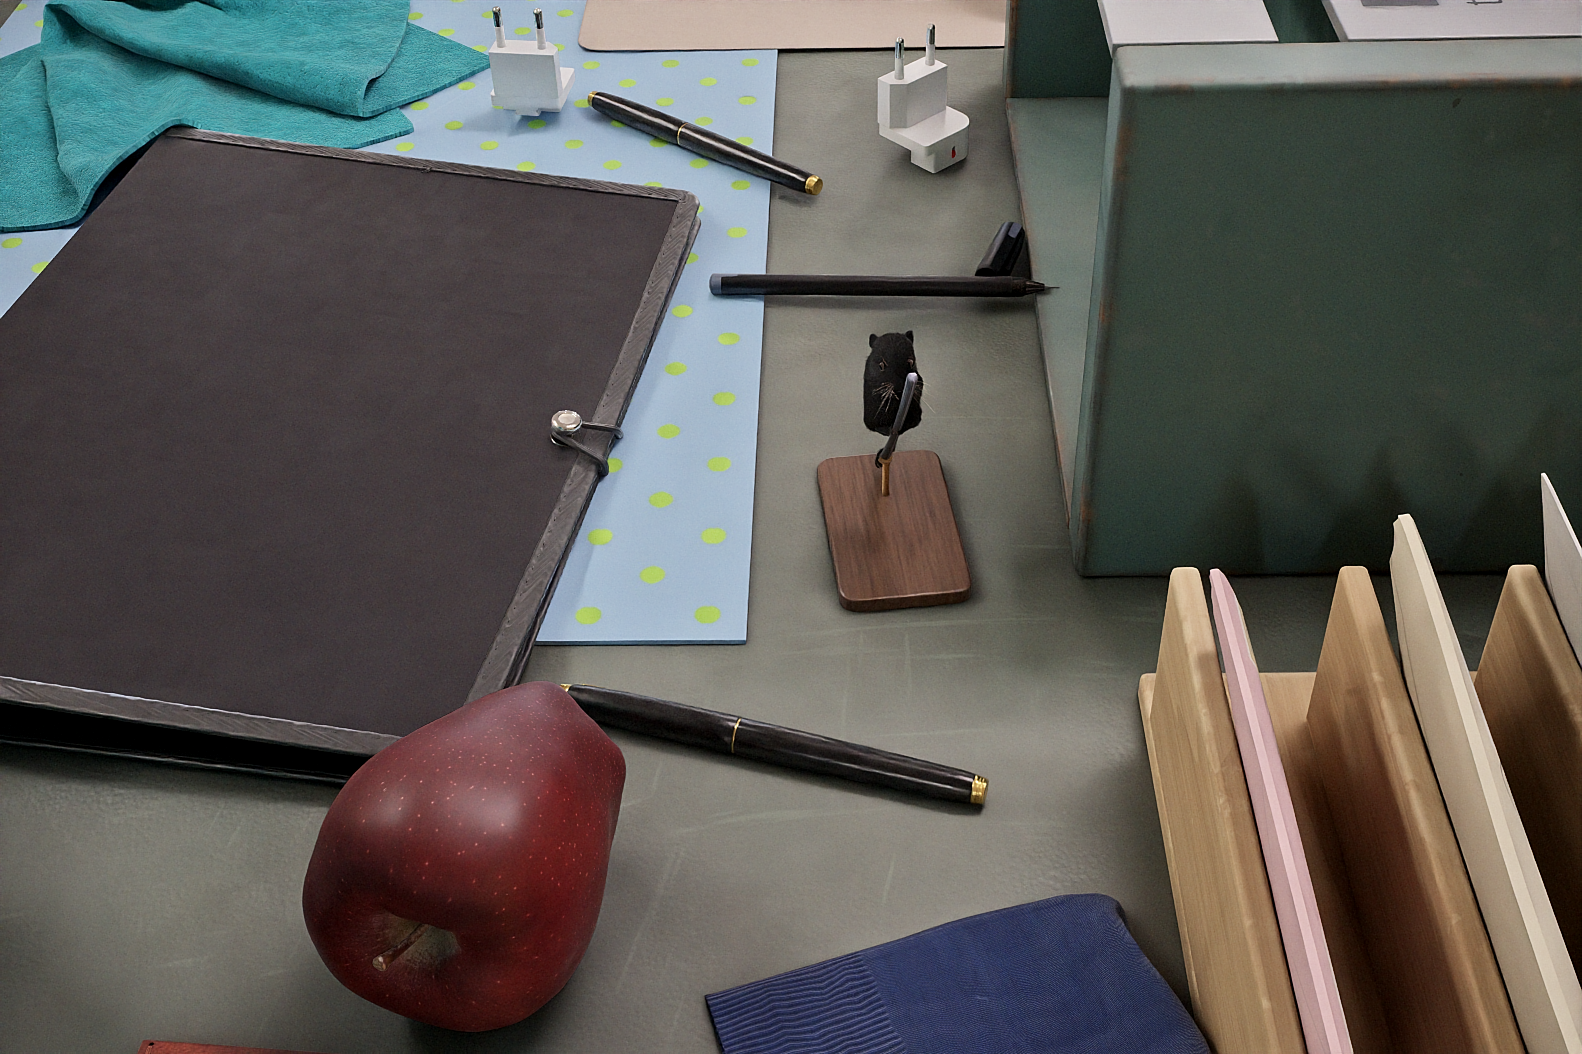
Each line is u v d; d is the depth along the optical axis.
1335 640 0.505
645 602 0.599
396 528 0.611
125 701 0.545
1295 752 0.531
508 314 0.707
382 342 0.689
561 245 0.743
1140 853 0.517
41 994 0.492
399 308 0.706
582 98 0.867
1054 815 0.529
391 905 0.435
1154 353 0.544
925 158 0.807
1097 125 0.825
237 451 0.637
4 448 0.632
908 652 0.581
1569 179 0.503
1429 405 0.555
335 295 0.710
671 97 0.865
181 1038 0.480
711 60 0.893
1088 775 0.540
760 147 0.826
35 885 0.520
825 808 0.533
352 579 0.591
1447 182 0.505
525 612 0.582
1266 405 0.556
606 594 0.603
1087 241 0.751
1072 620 0.590
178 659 0.560
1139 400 0.556
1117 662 0.575
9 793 0.547
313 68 0.856
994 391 0.685
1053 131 0.822
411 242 0.740
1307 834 0.508
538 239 0.746
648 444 0.663
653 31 0.916
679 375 0.695
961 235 0.769
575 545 0.622
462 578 0.594
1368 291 0.528
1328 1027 0.357
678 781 0.543
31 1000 0.490
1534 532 0.587
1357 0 0.522
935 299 0.733
